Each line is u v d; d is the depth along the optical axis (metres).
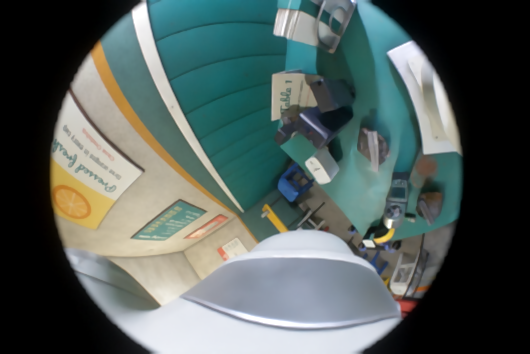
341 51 0.095
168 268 1.179
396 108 0.078
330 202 1.426
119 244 0.430
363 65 0.083
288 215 2.318
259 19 0.162
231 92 0.403
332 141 0.261
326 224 1.788
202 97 0.346
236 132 0.612
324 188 0.390
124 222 0.410
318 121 0.146
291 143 0.417
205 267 1.794
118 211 0.340
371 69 0.076
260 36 0.235
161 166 0.443
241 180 1.126
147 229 0.628
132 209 0.428
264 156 1.053
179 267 1.439
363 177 0.222
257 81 0.424
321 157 0.256
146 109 0.235
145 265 0.800
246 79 0.388
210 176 0.774
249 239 2.110
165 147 0.396
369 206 0.232
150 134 0.307
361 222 0.280
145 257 0.907
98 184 0.179
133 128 0.237
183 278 1.288
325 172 0.249
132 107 0.189
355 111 0.162
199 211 1.032
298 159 0.437
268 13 0.140
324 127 0.142
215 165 0.708
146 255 0.931
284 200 2.467
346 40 0.068
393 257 0.519
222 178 0.876
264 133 0.782
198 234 1.609
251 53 0.292
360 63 0.085
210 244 2.038
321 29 0.062
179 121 0.350
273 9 0.123
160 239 0.889
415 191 0.085
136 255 0.739
